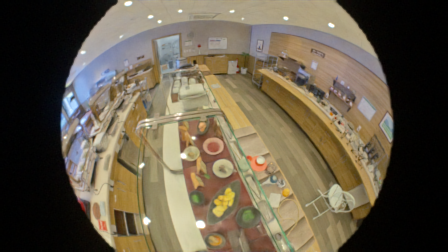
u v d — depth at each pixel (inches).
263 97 126.60
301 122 86.07
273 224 18.79
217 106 53.69
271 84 114.15
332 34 31.73
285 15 46.13
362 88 27.96
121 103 51.50
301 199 45.96
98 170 18.51
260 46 134.57
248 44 156.01
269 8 42.23
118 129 36.05
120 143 35.89
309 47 64.65
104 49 46.60
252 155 37.59
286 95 97.13
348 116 48.68
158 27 84.93
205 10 60.87
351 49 22.96
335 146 51.78
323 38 43.78
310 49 64.86
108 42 37.32
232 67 171.39
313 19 29.11
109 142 29.68
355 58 23.65
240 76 174.73
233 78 165.03
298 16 37.18
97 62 55.04
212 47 144.18
